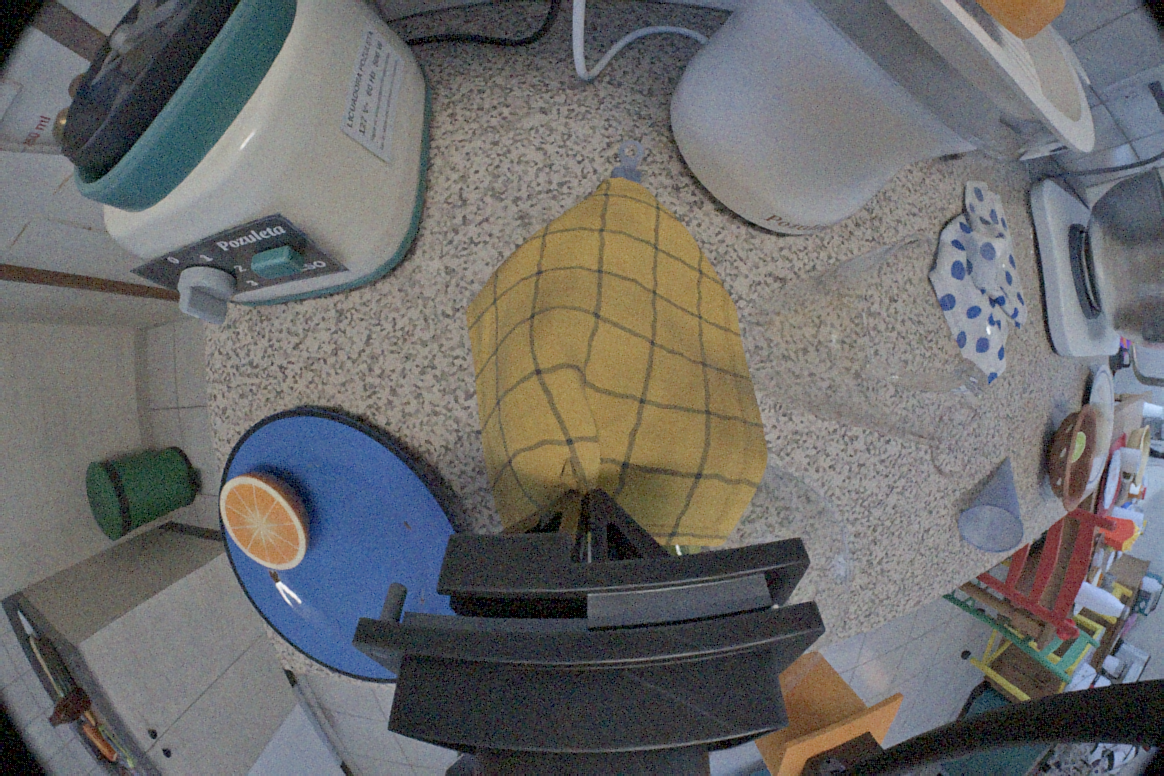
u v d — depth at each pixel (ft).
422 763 3.892
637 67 0.731
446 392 0.749
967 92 0.286
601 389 0.559
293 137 0.333
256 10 0.199
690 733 0.178
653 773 0.171
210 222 0.335
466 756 3.488
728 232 0.768
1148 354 2.371
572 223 0.657
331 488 0.729
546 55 0.715
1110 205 0.477
